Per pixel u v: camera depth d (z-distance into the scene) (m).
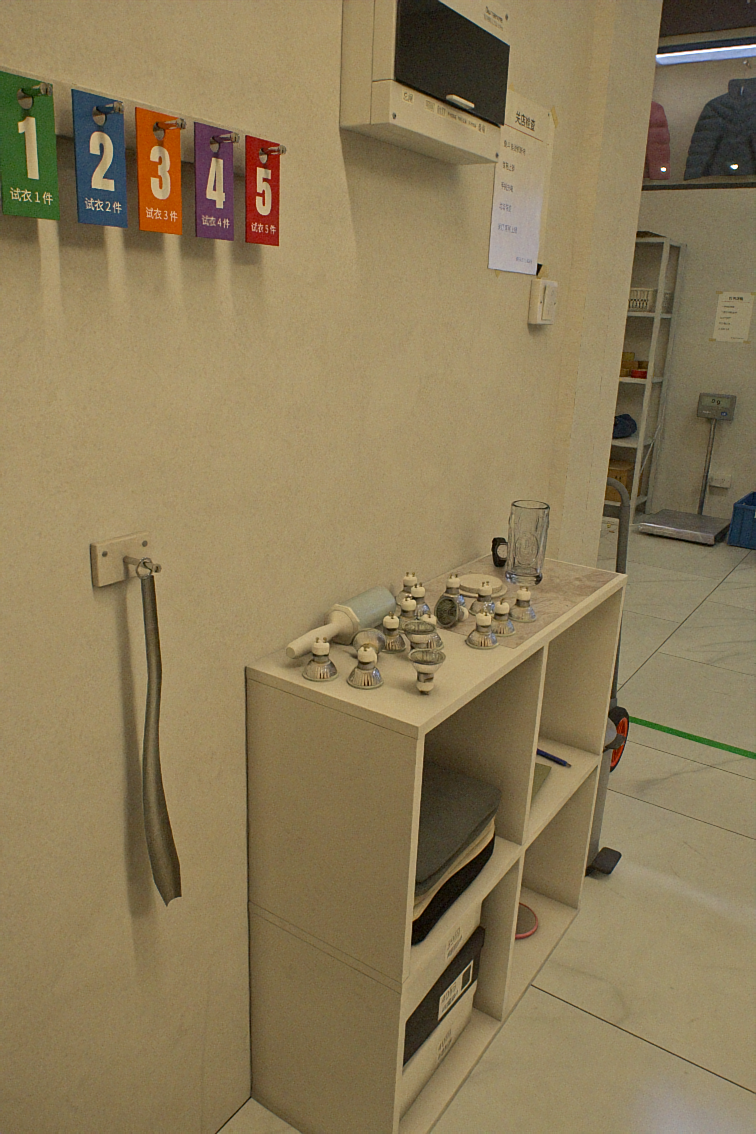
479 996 1.552
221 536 1.053
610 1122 1.365
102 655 0.931
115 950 1.043
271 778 1.164
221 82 0.903
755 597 4.059
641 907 1.881
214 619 1.073
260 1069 1.348
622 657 3.273
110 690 0.951
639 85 1.801
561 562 1.675
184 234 0.905
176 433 0.955
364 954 1.141
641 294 5.050
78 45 0.756
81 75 0.765
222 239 0.908
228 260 0.966
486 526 1.696
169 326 0.914
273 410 1.086
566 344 1.833
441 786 1.377
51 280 0.784
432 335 1.374
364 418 1.260
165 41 0.832
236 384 1.019
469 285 1.441
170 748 1.053
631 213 1.914
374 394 1.269
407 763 1.018
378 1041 1.168
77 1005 1.006
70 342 0.816
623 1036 1.535
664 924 1.830
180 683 1.045
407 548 1.448
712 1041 1.529
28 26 0.713
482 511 1.666
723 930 1.817
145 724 0.951
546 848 1.848
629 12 1.679
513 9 1.377
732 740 2.656
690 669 3.187
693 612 3.812
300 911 1.196
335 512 1.248
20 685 0.848
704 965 1.715
